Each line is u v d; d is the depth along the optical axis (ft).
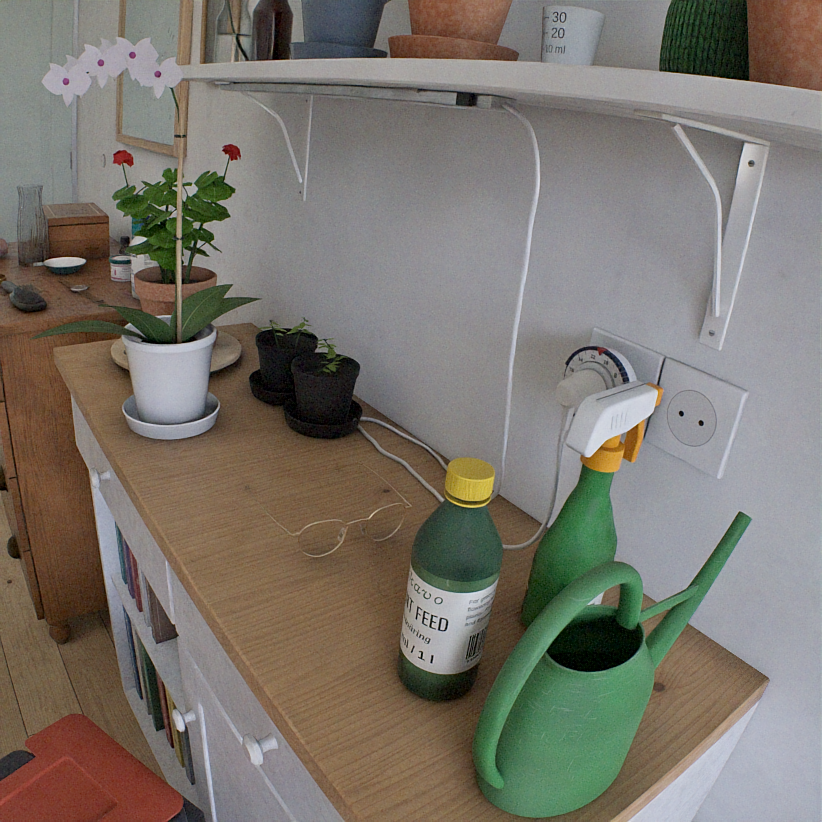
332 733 1.537
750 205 1.659
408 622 1.624
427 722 1.600
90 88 6.932
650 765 1.519
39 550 4.783
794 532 1.720
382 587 2.064
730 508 1.873
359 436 2.970
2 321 4.071
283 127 3.266
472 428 2.732
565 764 1.291
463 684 1.660
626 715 1.307
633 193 1.956
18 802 2.373
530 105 2.201
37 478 4.580
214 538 2.184
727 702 1.722
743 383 1.783
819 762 1.713
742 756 1.928
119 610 4.354
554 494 2.090
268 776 2.016
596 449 1.689
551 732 1.262
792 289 1.624
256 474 2.584
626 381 1.929
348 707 1.618
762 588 1.819
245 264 4.188
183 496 2.384
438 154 2.611
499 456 2.633
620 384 1.947
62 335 4.329
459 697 1.686
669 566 2.075
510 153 2.315
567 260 2.206
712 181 1.531
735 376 1.799
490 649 1.861
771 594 1.797
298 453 2.771
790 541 1.732
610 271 2.078
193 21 4.347
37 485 4.598
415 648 1.619
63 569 4.967
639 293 2.007
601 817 1.378
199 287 3.258
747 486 1.819
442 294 2.740
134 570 3.807
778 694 1.808
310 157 3.372
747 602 1.864
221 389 3.257
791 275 1.619
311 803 1.756
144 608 3.784
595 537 1.823
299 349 3.080
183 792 3.952
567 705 1.266
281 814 2.002
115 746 2.740
